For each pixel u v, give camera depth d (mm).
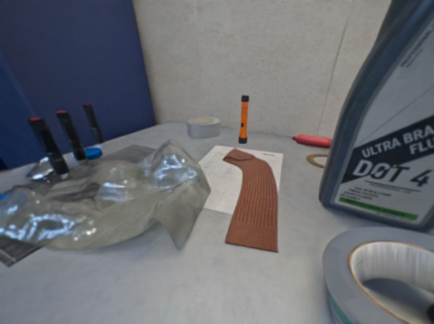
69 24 563
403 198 260
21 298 199
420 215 262
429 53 196
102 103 684
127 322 178
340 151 272
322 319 181
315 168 460
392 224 285
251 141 634
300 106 671
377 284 212
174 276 216
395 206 269
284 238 266
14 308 192
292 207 327
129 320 179
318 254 243
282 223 292
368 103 234
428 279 180
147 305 190
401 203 264
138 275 217
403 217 271
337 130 278
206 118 720
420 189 248
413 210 262
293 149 572
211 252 245
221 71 738
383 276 202
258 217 298
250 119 772
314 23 561
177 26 737
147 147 573
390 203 270
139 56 780
